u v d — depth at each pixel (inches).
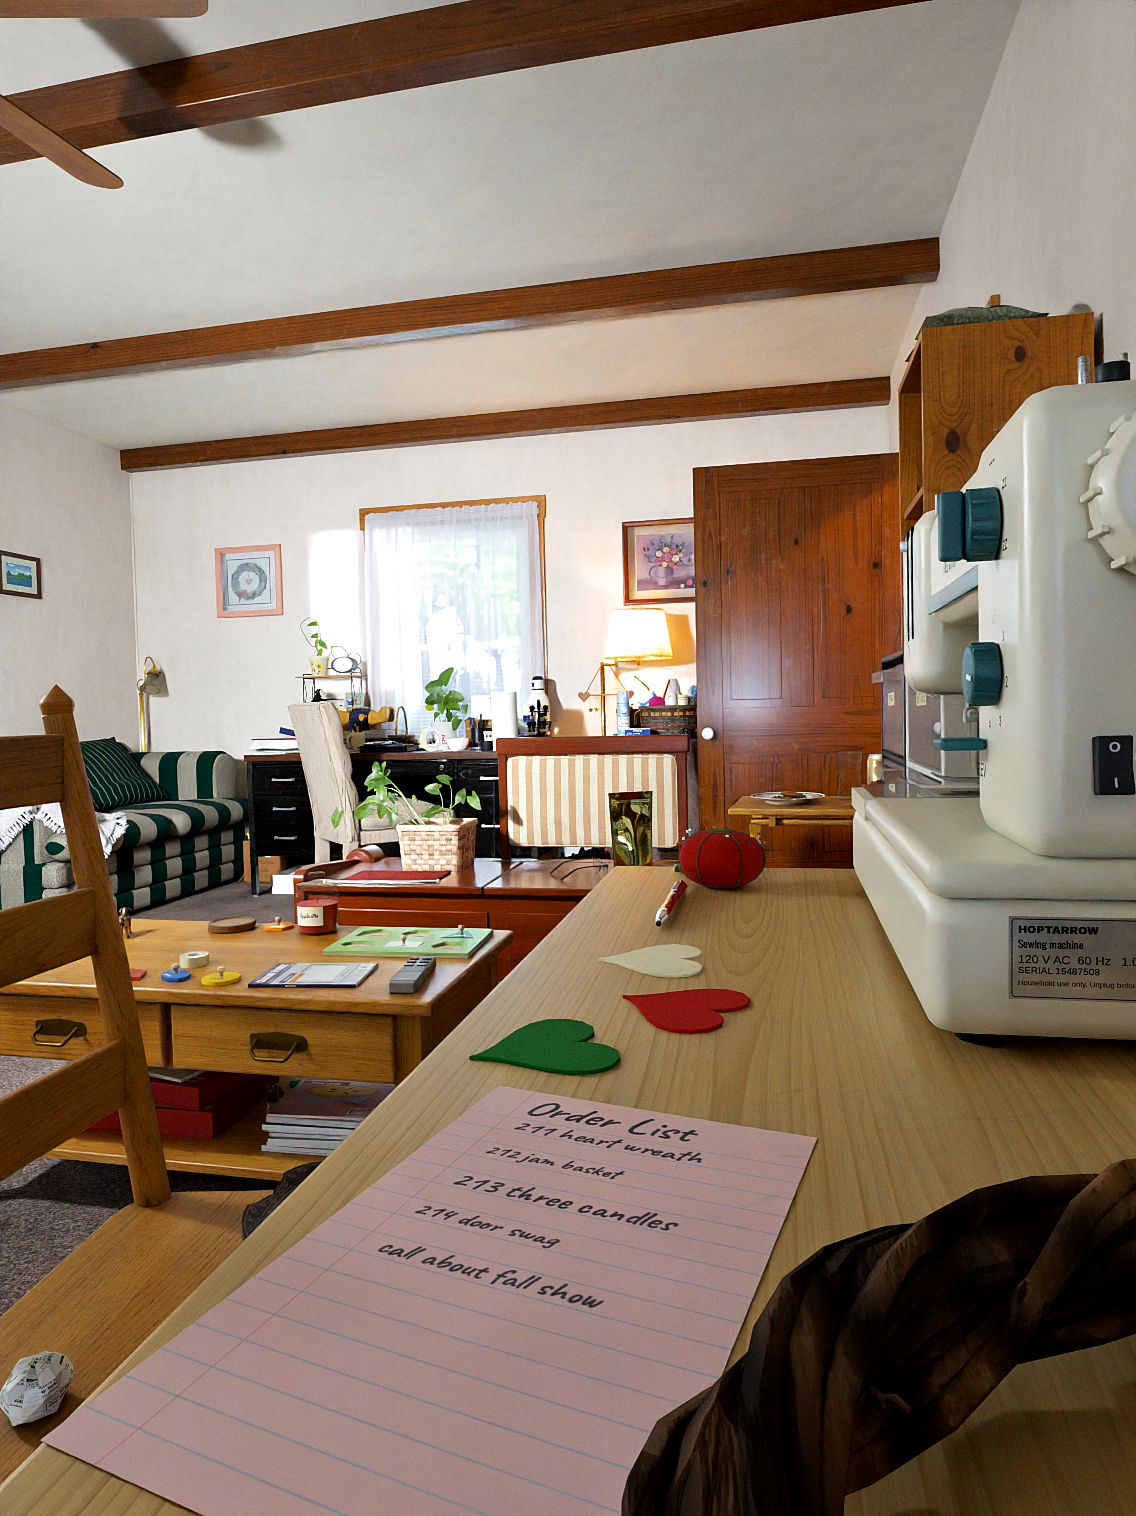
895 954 22.28
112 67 91.18
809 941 23.72
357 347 163.85
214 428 207.39
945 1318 7.69
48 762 33.78
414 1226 10.87
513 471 204.83
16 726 189.92
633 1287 9.62
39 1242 64.03
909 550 27.81
